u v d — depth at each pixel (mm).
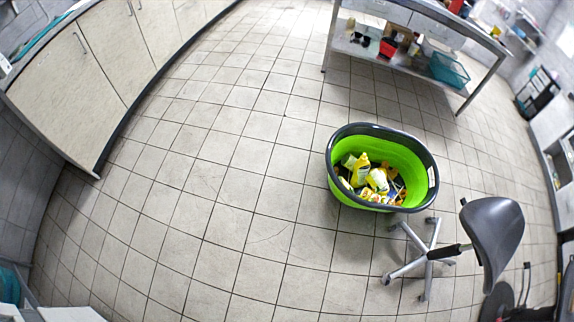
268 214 980
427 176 904
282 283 820
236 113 1275
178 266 811
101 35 692
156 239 860
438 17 858
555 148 1106
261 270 845
